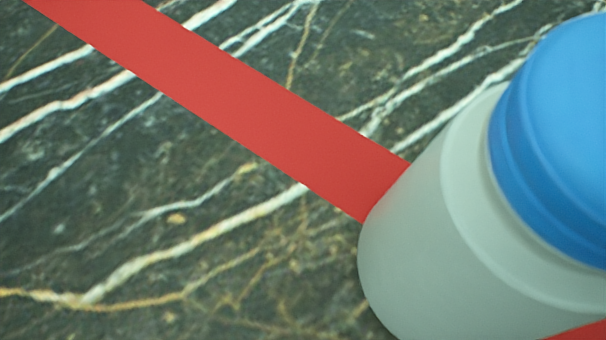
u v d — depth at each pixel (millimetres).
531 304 78
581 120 58
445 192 84
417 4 206
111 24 203
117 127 182
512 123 66
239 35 200
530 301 77
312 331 150
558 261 70
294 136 179
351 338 149
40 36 201
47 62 195
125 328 151
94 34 201
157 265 159
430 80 189
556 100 60
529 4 205
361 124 181
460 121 90
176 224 165
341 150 176
